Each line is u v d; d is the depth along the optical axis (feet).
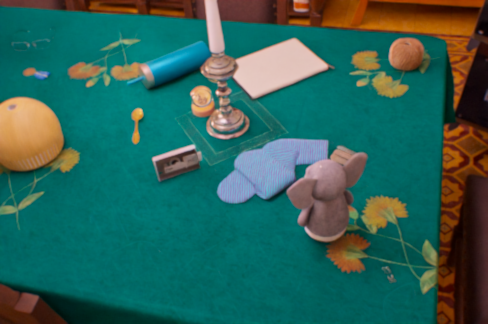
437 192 4.141
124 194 4.412
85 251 4.037
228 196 4.273
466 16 10.362
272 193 4.216
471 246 4.968
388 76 5.229
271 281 3.733
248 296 3.664
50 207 4.374
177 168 4.444
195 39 5.953
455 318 5.437
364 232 3.961
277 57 5.498
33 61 5.896
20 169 4.642
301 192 3.485
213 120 4.816
